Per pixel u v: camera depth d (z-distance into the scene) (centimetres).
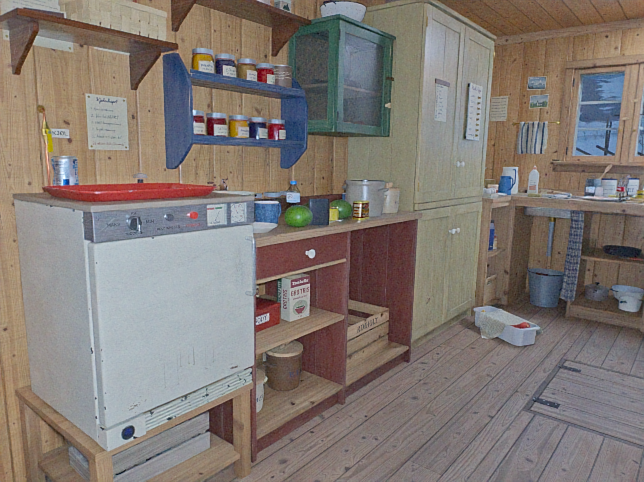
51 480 167.5
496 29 391.3
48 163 157.4
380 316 259.7
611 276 384.3
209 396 149.4
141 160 185.5
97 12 145.4
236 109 218.8
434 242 289.6
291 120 236.5
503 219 380.4
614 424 211.5
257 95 226.4
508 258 381.7
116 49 169.0
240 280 152.6
